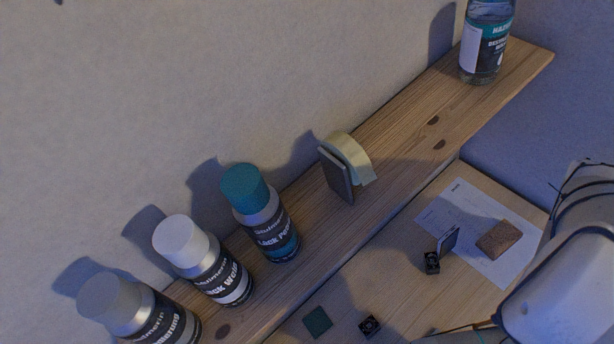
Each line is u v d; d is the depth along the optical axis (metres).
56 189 0.424
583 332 0.216
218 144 0.543
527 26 0.785
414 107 0.749
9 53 0.328
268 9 0.472
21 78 0.344
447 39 0.795
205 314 0.601
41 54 0.344
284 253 0.589
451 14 0.751
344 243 0.620
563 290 0.221
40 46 0.340
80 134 0.407
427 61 0.792
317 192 0.685
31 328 0.508
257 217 0.500
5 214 0.402
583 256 0.224
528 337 0.241
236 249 0.655
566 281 0.222
